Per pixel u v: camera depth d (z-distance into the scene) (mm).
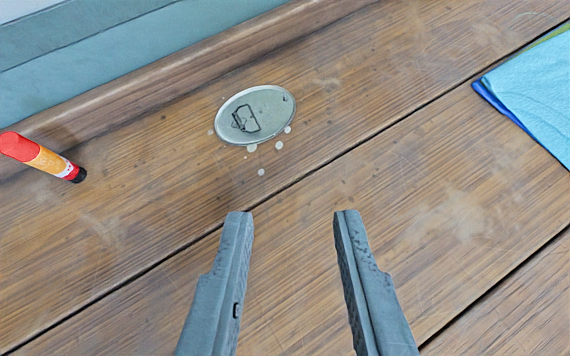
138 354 239
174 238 278
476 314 245
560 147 302
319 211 286
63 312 253
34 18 218
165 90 328
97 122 312
